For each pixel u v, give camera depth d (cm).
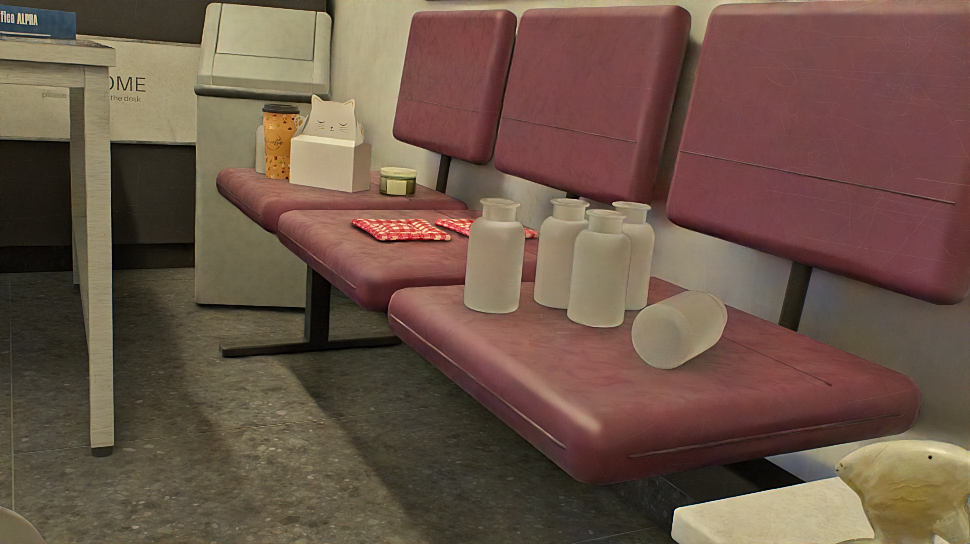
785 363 98.4
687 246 147.8
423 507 154.3
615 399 83.3
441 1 228.1
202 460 164.7
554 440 81.3
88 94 147.7
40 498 146.8
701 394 86.5
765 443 87.2
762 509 66.3
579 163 155.9
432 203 190.2
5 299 250.5
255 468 163.3
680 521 64.8
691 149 131.2
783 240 114.7
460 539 145.0
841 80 108.9
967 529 53.3
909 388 96.6
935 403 108.7
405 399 202.0
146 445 168.8
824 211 109.4
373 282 126.3
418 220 158.1
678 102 148.6
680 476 100.3
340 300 277.4
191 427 178.2
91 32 269.4
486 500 158.6
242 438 175.2
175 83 282.7
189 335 233.1
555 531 149.9
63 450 164.1
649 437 80.3
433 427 188.0
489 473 169.1
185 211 294.1
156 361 212.6
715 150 126.8
